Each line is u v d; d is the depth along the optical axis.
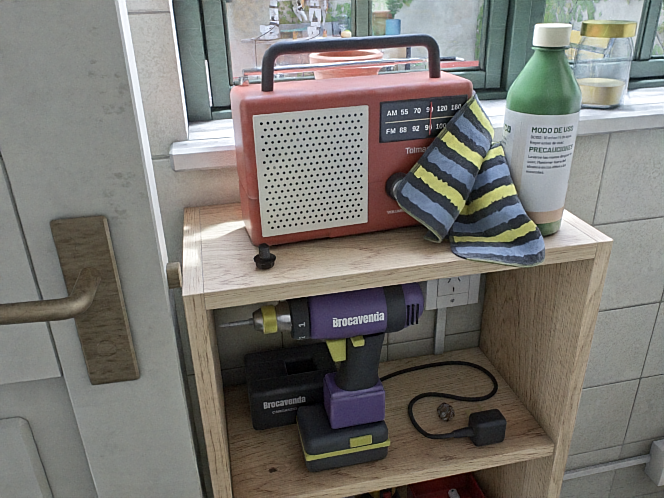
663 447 1.048
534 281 0.692
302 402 0.708
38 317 0.409
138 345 0.506
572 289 0.618
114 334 0.491
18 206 0.436
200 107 0.721
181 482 0.583
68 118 0.416
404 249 0.563
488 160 0.562
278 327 0.584
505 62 0.796
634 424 1.031
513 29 0.768
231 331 0.764
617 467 1.061
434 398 0.766
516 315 0.745
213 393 0.543
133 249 0.467
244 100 0.502
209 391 0.541
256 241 0.559
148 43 0.596
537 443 0.689
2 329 0.476
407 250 0.560
